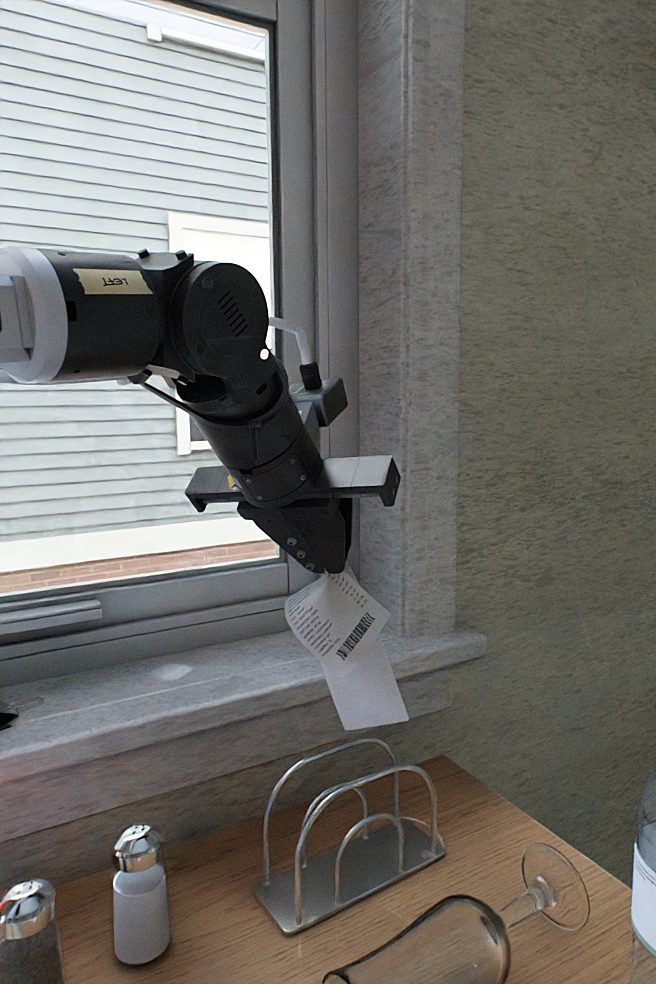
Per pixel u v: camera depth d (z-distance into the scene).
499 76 0.677
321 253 0.685
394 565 0.690
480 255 0.691
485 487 0.730
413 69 0.617
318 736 0.643
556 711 0.829
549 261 0.738
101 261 0.304
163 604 0.657
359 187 0.694
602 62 0.743
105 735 0.510
